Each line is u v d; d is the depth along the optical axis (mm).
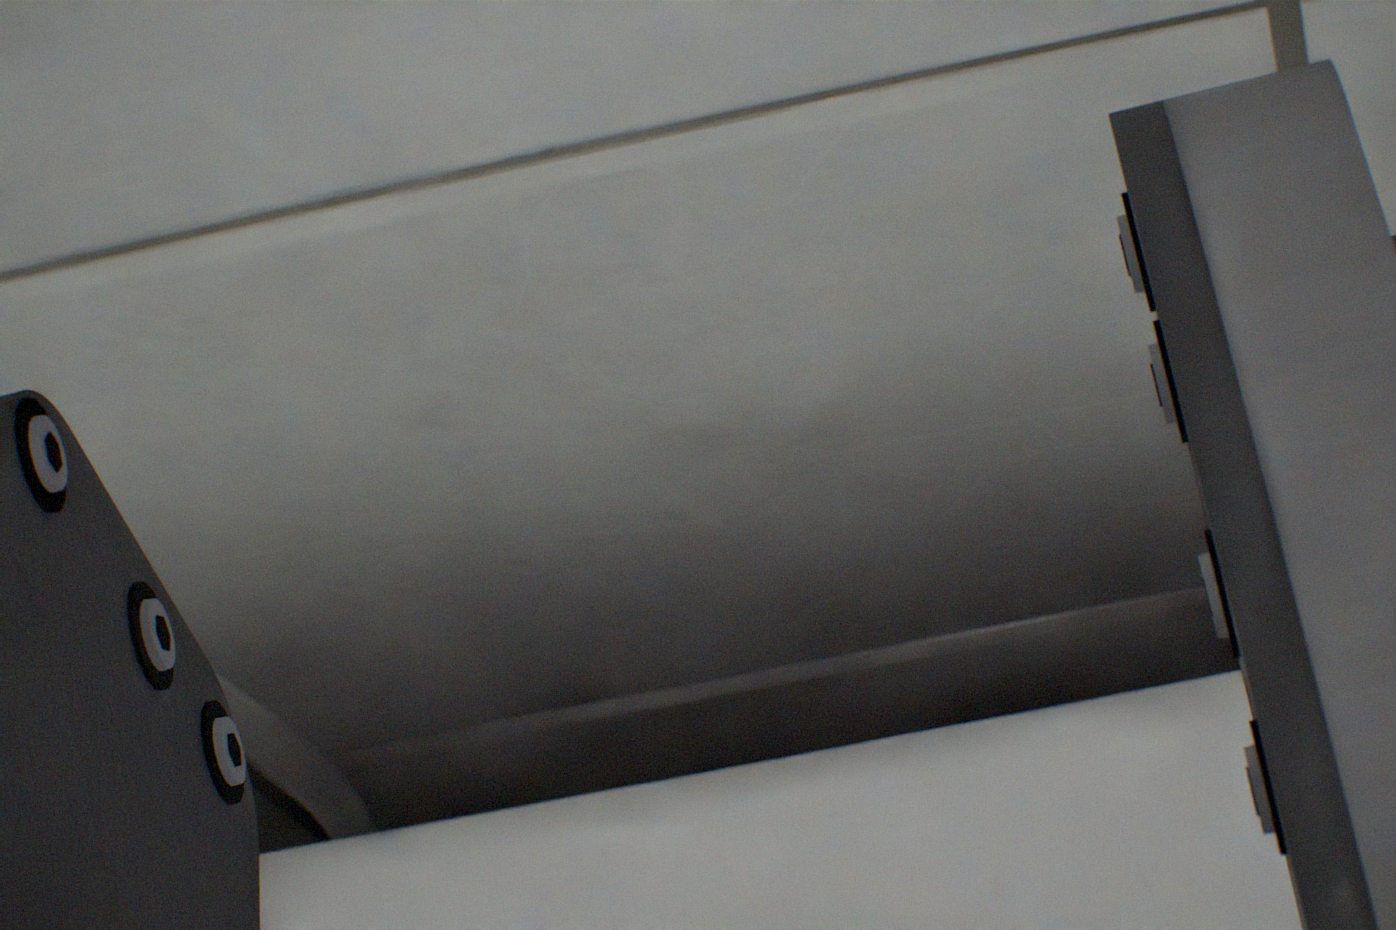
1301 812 82
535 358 348
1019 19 295
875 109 308
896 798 335
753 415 368
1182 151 97
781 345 353
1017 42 299
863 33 294
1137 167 97
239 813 116
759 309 344
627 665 438
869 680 456
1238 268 93
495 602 411
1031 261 341
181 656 114
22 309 323
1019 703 473
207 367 340
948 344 358
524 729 457
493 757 466
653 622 424
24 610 100
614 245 326
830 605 427
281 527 381
